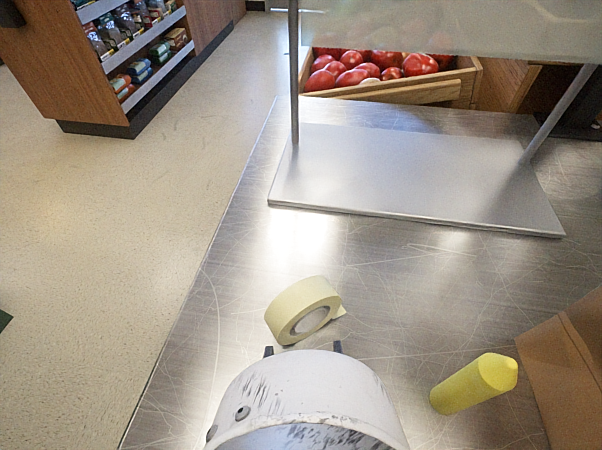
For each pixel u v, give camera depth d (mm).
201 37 2473
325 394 104
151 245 1343
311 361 121
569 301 253
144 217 1450
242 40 2932
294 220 312
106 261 1289
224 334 236
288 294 199
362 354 226
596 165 368
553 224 297
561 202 328
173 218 1446
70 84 1625
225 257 283
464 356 225
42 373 1004
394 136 395
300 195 324
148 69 1938
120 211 1476
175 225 1418
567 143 398
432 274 270
